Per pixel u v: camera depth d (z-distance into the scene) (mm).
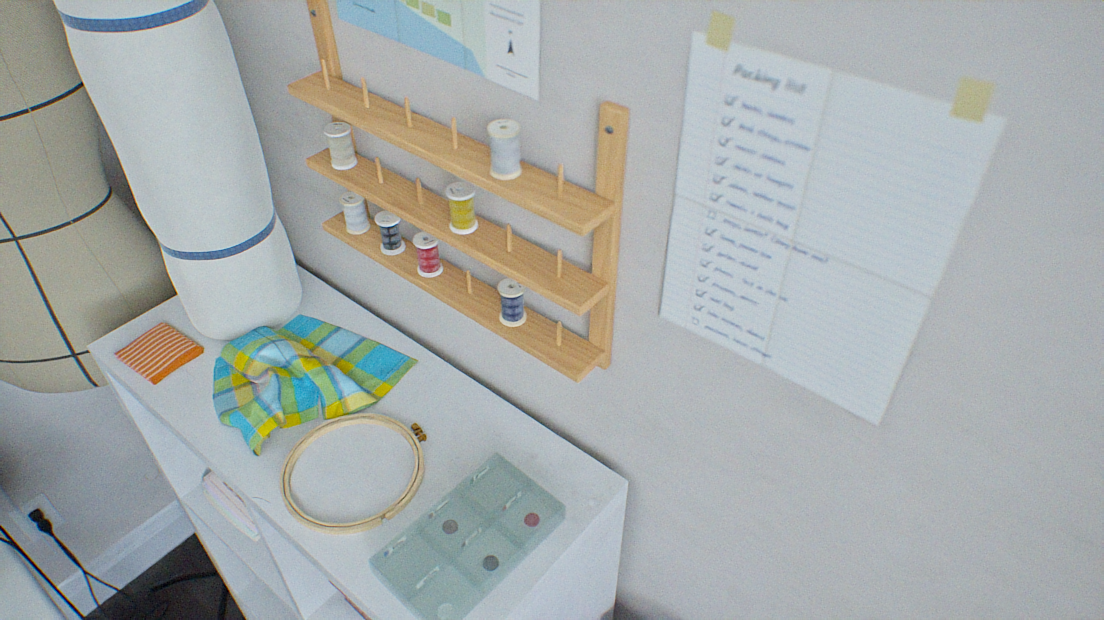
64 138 1040
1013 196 475
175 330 1090
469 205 791
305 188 1095
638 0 574
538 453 940
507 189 702
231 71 892
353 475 917
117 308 1202
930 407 599
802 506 761
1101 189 442
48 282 1133
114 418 1710
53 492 1671
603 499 892
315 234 1155
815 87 519
